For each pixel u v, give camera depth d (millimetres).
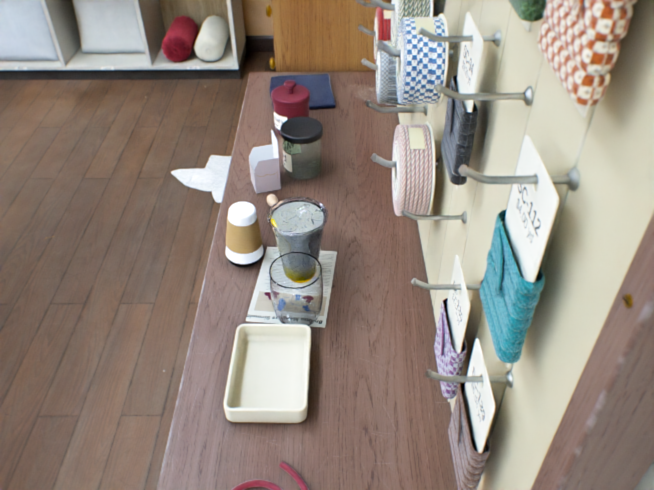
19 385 1893
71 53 3496
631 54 325
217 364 879
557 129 430
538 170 395
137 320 2093
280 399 828
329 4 1514
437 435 788
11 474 1670
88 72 3479
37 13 3313
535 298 415
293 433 792
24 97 3350
